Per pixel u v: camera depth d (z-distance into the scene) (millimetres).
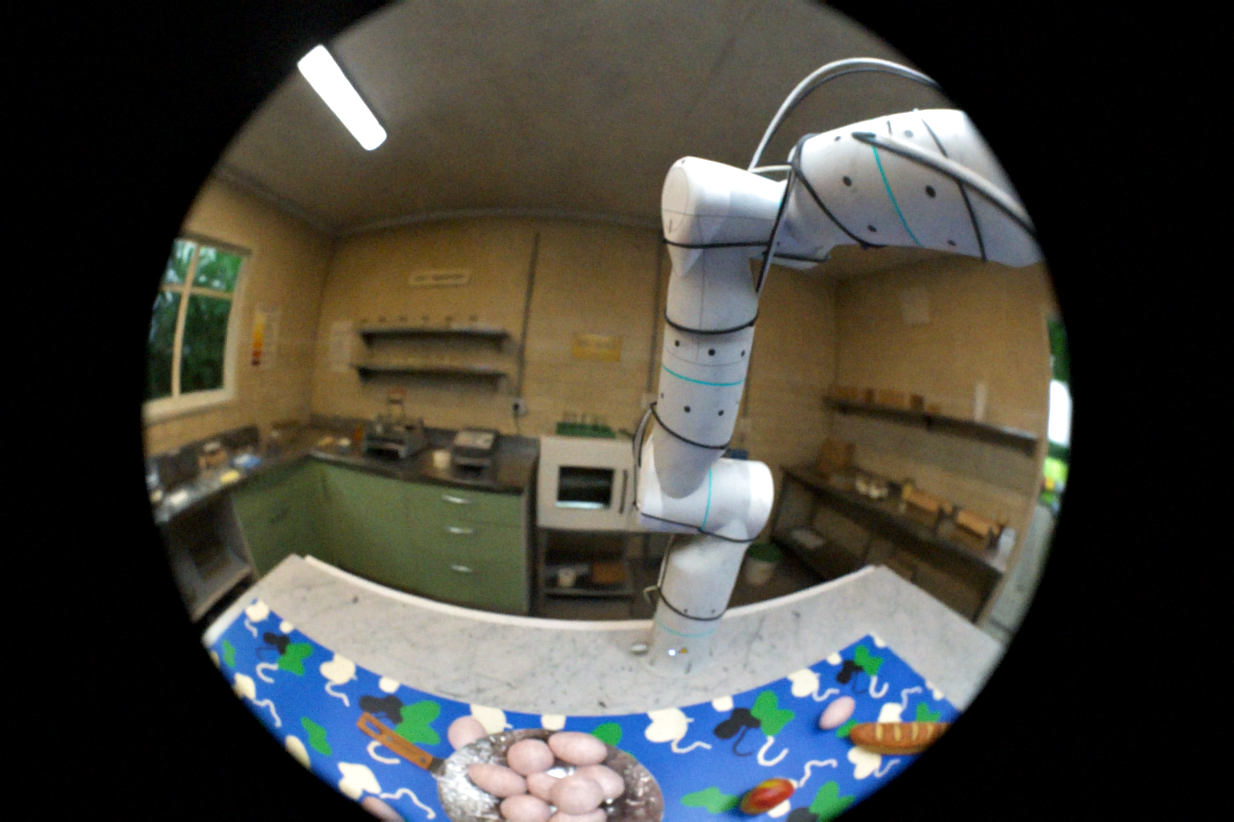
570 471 1953
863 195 115
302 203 925
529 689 381
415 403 1843
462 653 431
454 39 292
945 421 1059
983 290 601
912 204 81
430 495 1282
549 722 310
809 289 2090
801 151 147
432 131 821
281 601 295
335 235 1507
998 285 448
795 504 2287
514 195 1583
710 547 429
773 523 2222
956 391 967
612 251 1890
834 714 208
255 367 988
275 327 1136
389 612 468
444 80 506
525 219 1792
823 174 136
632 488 1524
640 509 427
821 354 2164
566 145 1093
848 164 109
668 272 1948
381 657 334
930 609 373
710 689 392
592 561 1926
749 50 344
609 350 1954
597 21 321
